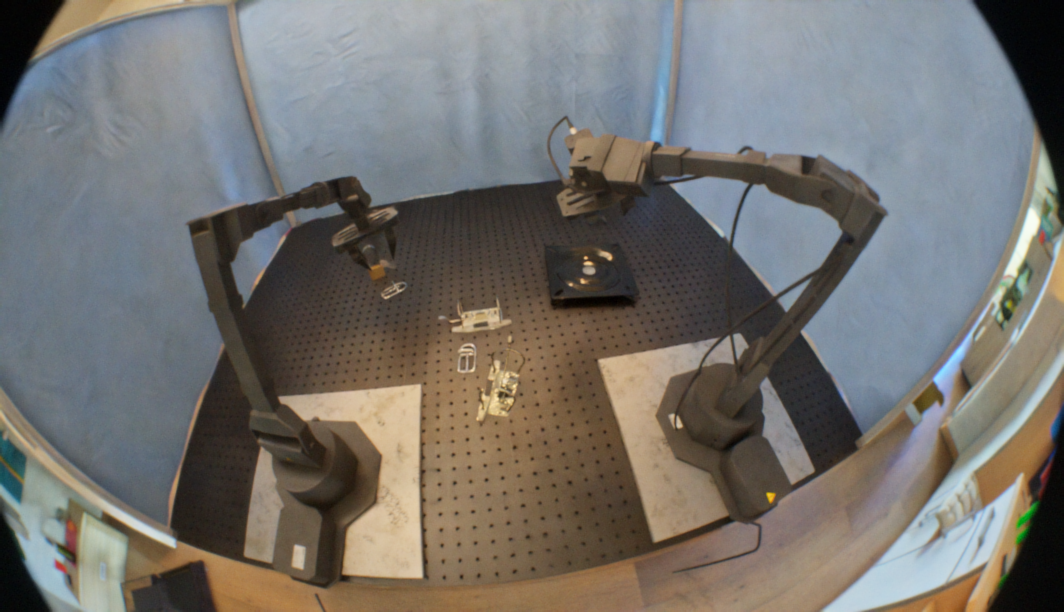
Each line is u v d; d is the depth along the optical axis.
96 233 0.283
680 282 0.801
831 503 0.879
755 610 0.686
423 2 0.717
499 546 0.426
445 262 0.899
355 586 0.860
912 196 0.289
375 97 0.909
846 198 0.196
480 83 0.943
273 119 0.862
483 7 0.762
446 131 1.047
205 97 0.563
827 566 0.700
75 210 0.211
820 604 0.599
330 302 0.816
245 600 0.718
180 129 0.496
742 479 0.397
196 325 0.621
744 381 0.390
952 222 0.208
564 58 0.914
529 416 0.578
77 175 0.195
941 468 0.704
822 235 0.552
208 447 0.512
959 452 0.644
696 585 0.814
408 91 0.929
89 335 0.269
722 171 0.297
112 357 0.330
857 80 0.316
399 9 0.722
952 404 0.915
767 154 0.671
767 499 0.367
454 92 0.960
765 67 0.560
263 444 0.380
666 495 0.448
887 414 0.374
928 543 0.325
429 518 0.457
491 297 0.793
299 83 0.804
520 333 0.712
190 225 0.256
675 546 0.929
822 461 0.439
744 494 0.390
